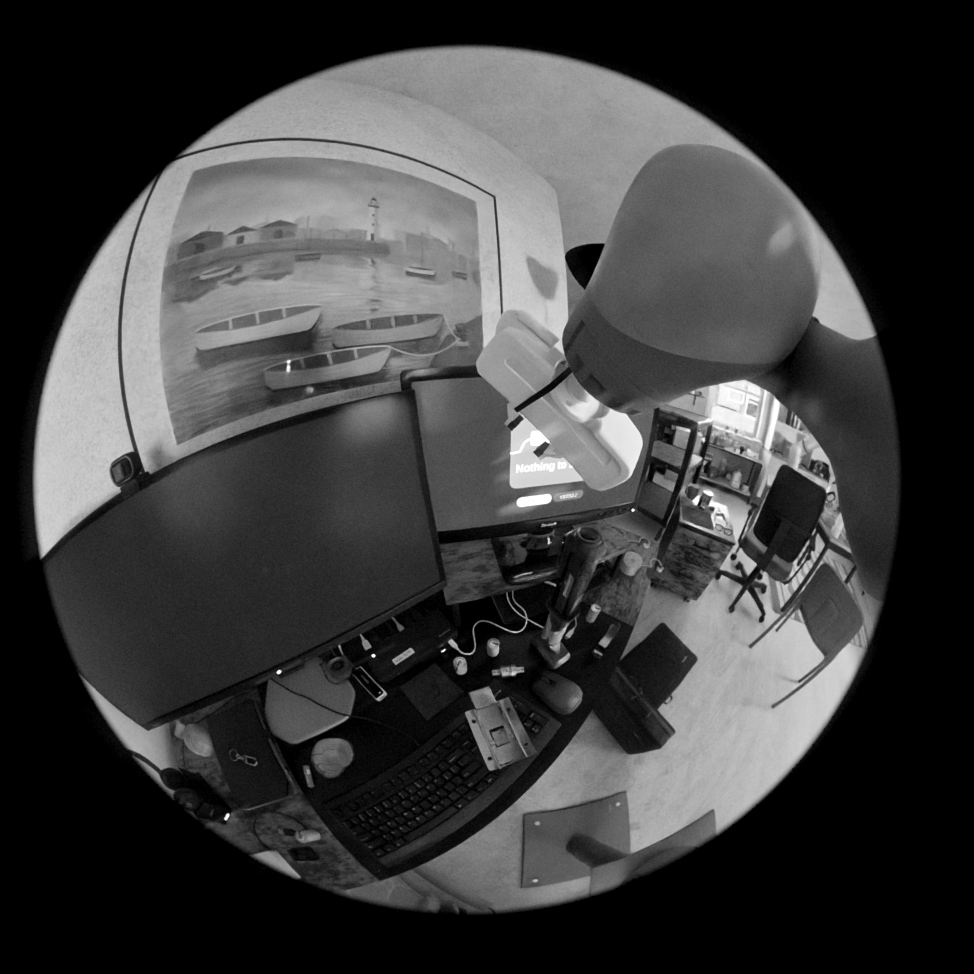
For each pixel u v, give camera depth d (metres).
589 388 0.153
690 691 0.584
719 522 0.936
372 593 0.356
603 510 0.547
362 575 0.337
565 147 0.296
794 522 0.506
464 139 0.273
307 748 0.209
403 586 0.394
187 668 0.122
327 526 0.285
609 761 0.443
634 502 0.557
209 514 0.174
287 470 0.236
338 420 0.262
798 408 0.054
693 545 0.958
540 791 0.394
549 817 0.259
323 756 0.201
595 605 0.491
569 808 0.279
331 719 0.280
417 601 0.424
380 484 0.322
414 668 0.425
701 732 0.346
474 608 0.574
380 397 0.288
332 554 0.297
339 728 0.272
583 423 0.202
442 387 0.382
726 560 1.271
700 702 0.497
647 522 1.922
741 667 0.511
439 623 0.506
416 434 0.336
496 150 0.358
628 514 2.069
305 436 0.241
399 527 0.359
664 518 1.601
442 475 0.450
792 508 0.521
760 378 0.082
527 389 0.226
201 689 0.130
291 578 0.260
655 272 0.063
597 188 0.536
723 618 0.862
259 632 0.228
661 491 2.035
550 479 0.487
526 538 0.585
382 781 0.177
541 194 0.606
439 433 0.415
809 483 0.391
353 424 0.276
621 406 0.145
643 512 1.804
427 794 0.165
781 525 0.586
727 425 2.097
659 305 0.073
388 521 0.345
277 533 0.240
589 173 0.435
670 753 0.343
